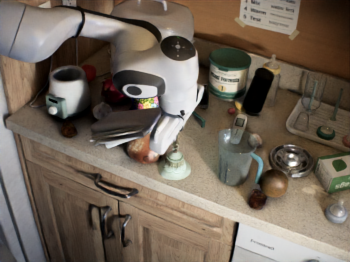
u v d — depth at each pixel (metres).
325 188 1.175
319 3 1.363
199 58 1.666
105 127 1.247
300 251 1.115
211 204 1.139
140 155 1.217
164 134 1.013
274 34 1.496
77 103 1.360
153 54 0.888
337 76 1.470
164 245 1.400
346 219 1.096
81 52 1.638
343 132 1.377
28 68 1.394
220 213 1.142
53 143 1.311
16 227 1.643
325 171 1.166
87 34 0.950
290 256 1.143
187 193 1.158
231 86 1.458
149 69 0.895
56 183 1.491
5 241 1.614
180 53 0.877
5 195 1.531
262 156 1.281
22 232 1.672
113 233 1.493
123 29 0.955
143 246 1.472
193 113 1.390
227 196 1.151
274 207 1.125
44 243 1.801
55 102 1.333
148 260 1.500
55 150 1.401
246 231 1.166
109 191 1.296
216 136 1.345
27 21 0.803
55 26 0.838
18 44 0.806
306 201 1.145
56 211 1.609
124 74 0.899
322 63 1.471
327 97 1.509
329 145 1.321
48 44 0.834
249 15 1.494
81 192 1.449
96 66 1.643
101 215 1.470
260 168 1.107
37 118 1.379
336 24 1.374
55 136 1.313
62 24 0.857
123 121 1.210
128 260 1.553
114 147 1.286
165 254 1.426
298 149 1.297
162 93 0.938
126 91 0.926
